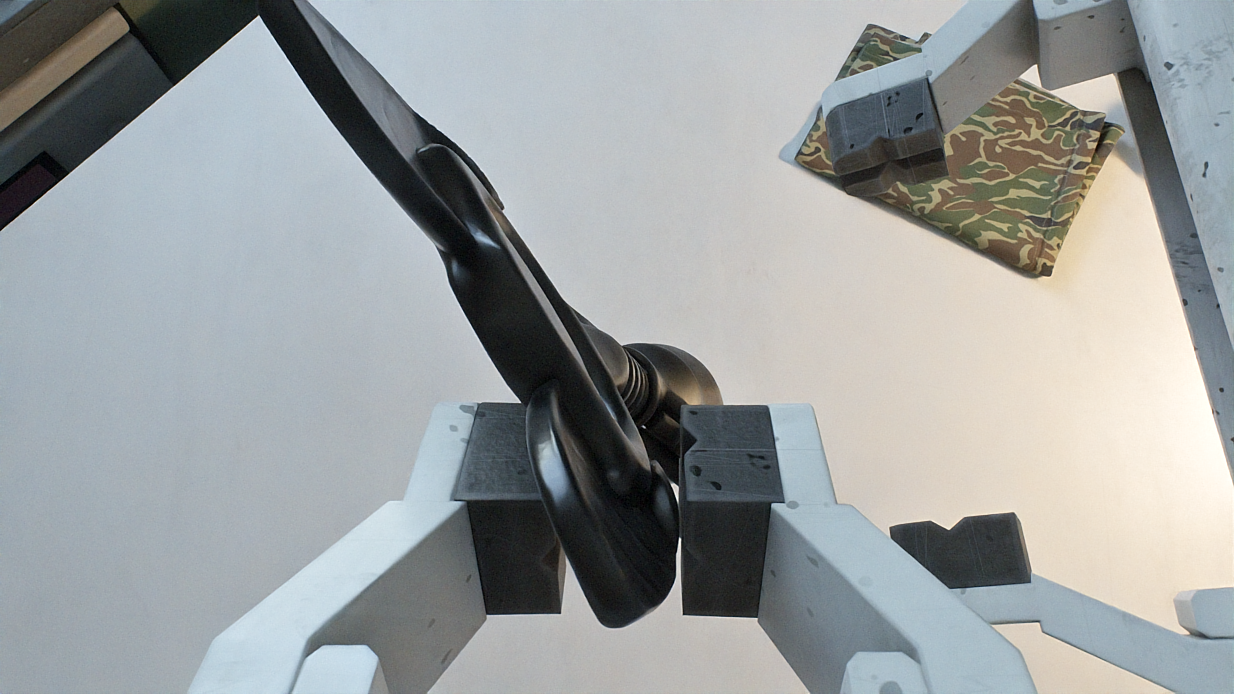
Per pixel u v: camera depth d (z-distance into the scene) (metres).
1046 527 0.517
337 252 0.553
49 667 0.467
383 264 0.552
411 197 0.077
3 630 0.472
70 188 0.559
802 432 0.089
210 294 0.540
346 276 0.548
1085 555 0.513
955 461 0.528
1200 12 0.112
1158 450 0.536
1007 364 0.550
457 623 0.086
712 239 0.569
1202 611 0.102
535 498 0.082
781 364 0.543
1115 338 0.559
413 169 0.076
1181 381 0.552
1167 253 0.134
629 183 0.580
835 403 0.536
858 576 0.072
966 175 0.584
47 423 0.509
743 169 0.587
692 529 0.083
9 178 0.633
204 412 0.516
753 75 0.612
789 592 0.082
